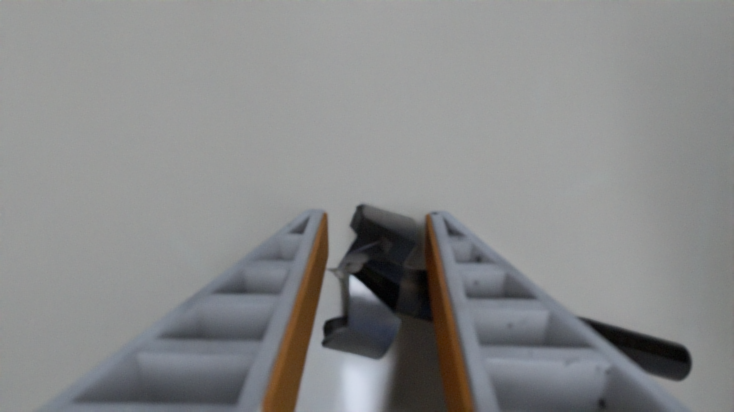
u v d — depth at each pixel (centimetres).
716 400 12.3
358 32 15.0
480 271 8.7
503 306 7.6
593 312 12.8
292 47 14.6
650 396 5.9
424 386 11.9
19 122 13.2
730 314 13.1
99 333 11.7
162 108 13.7
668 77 15.3
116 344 11.7
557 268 13.1
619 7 16.0
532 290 8.0
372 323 9.4
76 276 12.1
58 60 13.9
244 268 8.9
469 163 13.9
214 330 8.0
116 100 13.6
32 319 11.7
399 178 13.6
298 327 7.7
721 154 14.6
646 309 12.9
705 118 14.9
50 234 12.4
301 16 15.0
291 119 13.9
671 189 14.1
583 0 16.0
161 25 14.5
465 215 13.4
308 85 14.3
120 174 13.0
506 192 13.7
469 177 13.7
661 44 15.7
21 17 14.2
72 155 13.1
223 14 14.8
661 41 15.7
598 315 12.8
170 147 13.3
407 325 12.3
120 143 13.3
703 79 15.4
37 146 13.1
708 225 13.8
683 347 11.8
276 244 9.9
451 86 14.6
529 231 13.4
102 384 6.2
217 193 13.0
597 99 14.9
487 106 14.5
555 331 7.5
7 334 11.6
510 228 13.3
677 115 14.9
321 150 13.6
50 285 12.0
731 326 13.0
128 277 12.2
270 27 14.8
